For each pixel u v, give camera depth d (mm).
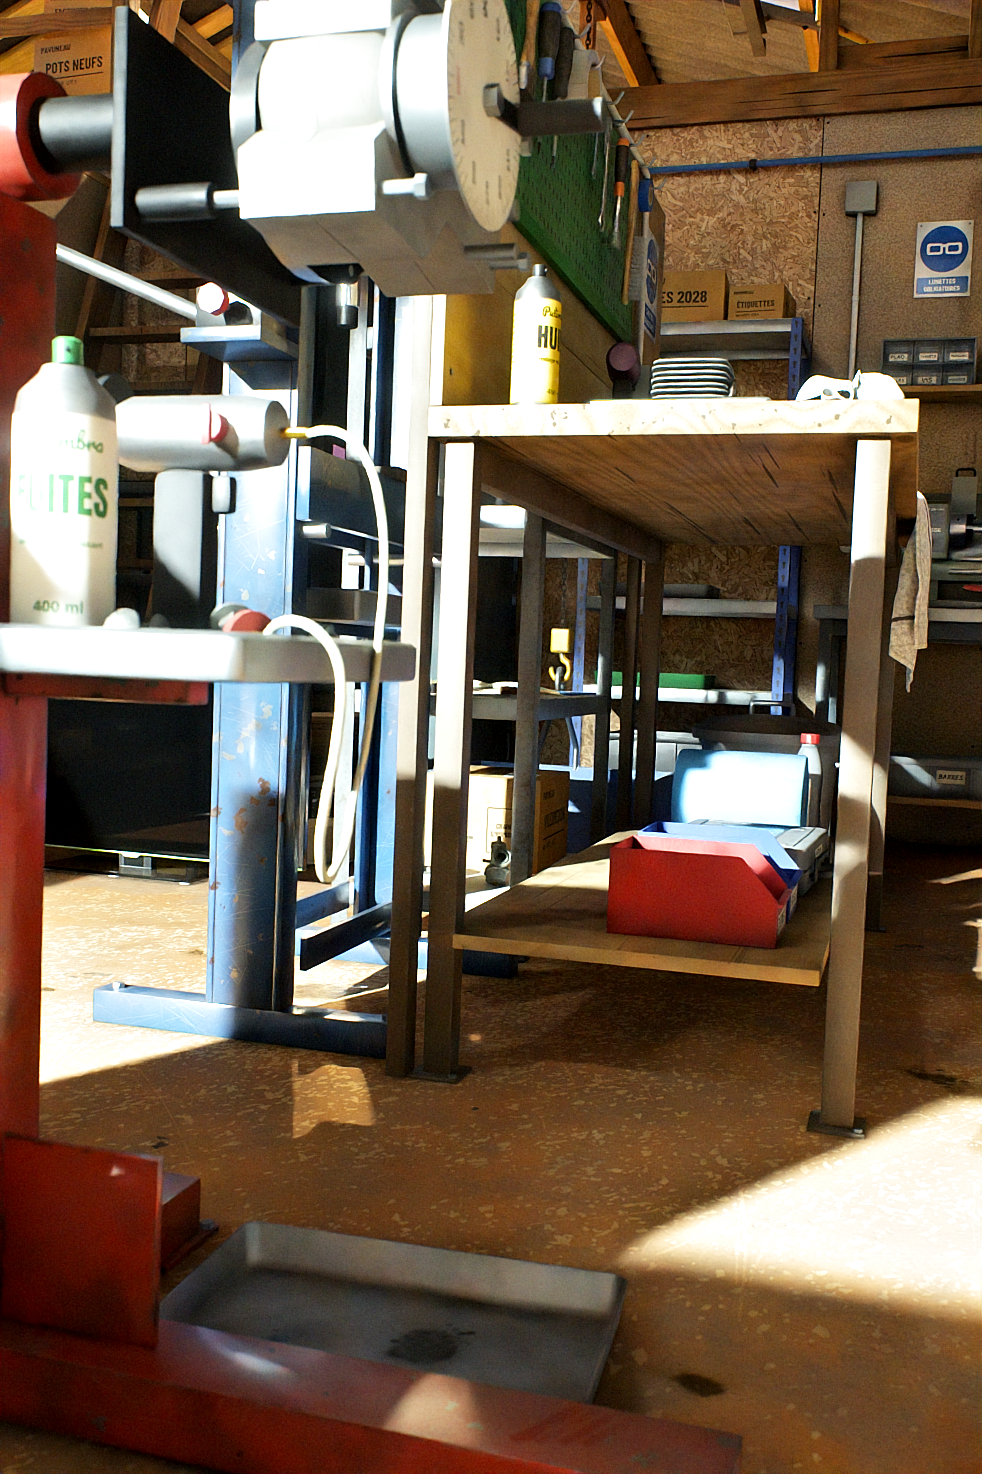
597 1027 2150
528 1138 1636
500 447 1866
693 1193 1486
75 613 860
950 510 4298
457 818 1832
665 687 4580
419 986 2371
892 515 2178
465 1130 1655
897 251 4648
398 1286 1229
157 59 913
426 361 1794
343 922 2145
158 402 1007
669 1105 1781
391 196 851
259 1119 1665
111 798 3443
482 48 870
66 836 3492
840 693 4769
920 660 4687
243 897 1985
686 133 4834
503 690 2803
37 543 853
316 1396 939
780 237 4757
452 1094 1790
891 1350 1157
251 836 1977
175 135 939
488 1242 1340
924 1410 1065
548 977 2478
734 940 1837
